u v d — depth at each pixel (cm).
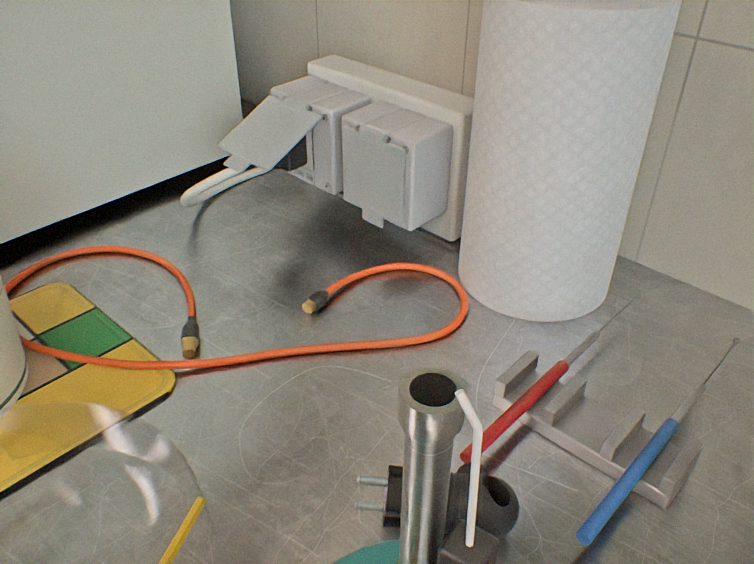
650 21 40.4
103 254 59.9
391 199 55.6
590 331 51.9
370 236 62.7
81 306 53.5
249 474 40.9
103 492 39.8
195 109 67.7
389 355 49.5
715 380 47.7
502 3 42.3
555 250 48.9
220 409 45.1
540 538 37.5
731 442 43.2
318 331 51.7
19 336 46.4
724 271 54.7
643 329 52.1
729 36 47.2
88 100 59.3
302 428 43.8
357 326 52.2
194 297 55.0
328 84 61.9
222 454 42.1
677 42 49.7
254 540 37.3
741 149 49.8
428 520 19.0
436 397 17.9
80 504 39.1
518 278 51.0
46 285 55.7
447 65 64.9
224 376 47.7
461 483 36.4
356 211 66.3
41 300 54.0
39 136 57.5
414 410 16.4
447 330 51.1
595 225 48.2
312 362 48.9
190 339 49.2
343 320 52.8
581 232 48.2
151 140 65.5
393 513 35.9
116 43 59.1
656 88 44.5
